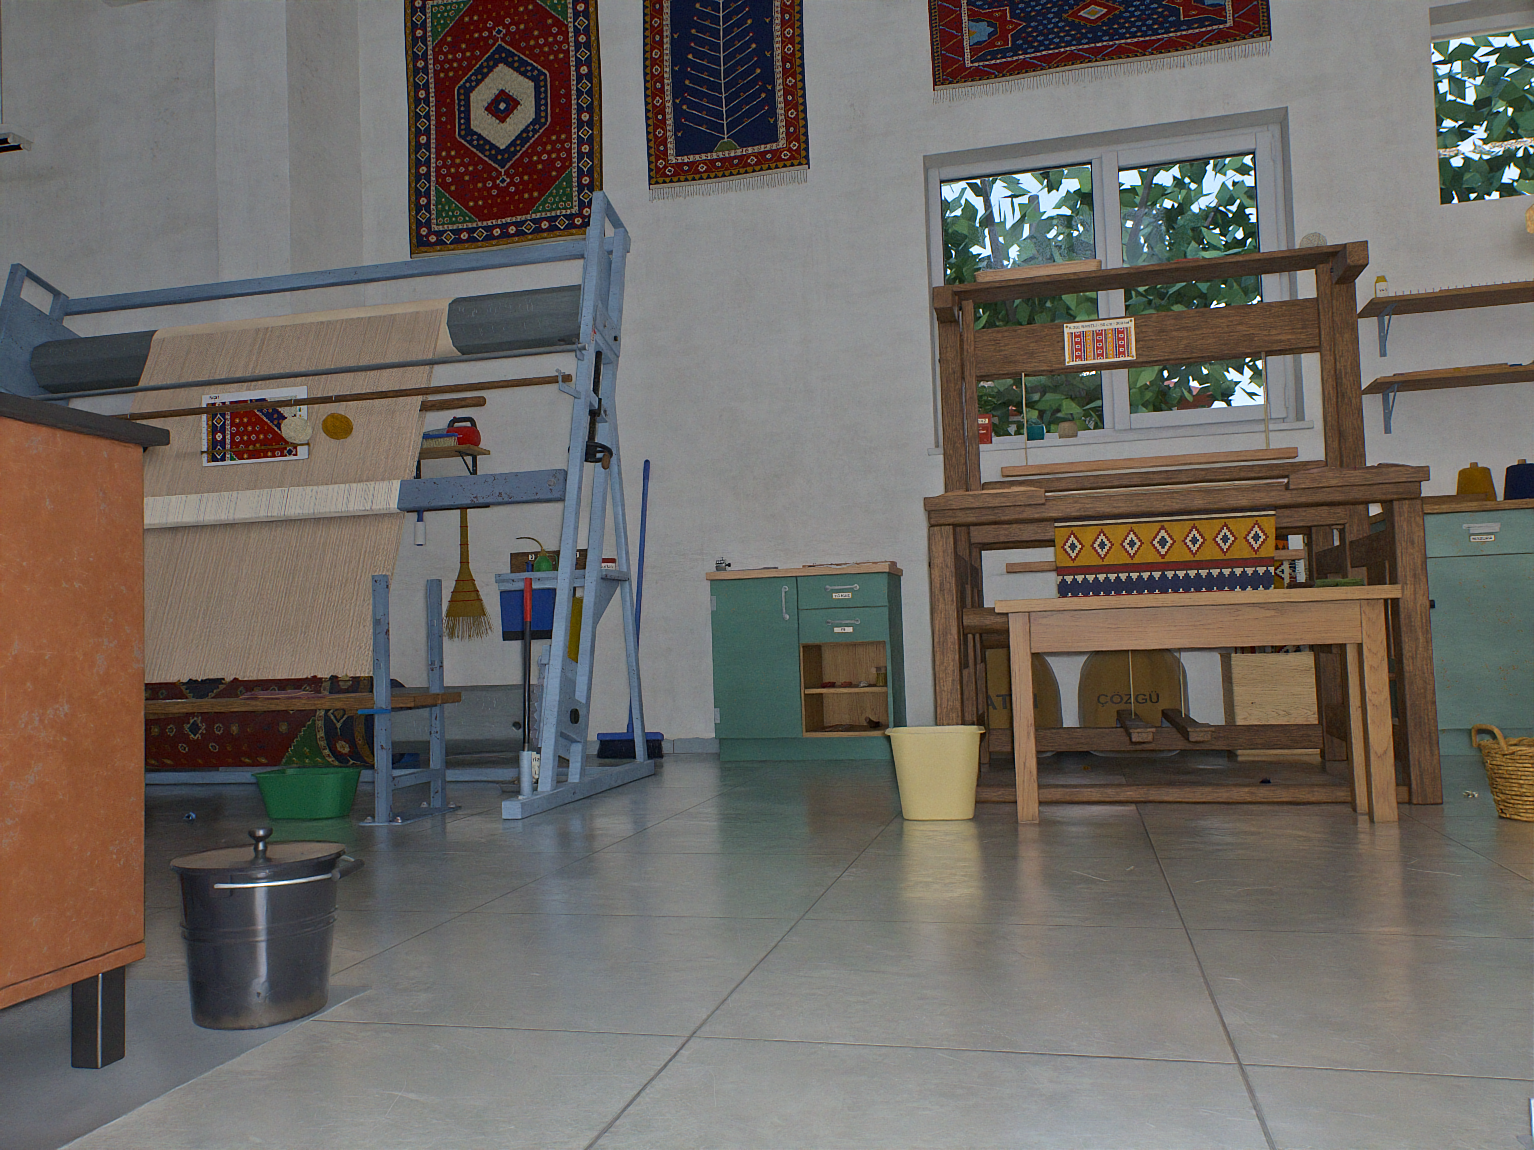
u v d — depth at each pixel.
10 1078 1.371
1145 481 3.719
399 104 5.673
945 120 5.048
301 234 5.224
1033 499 3.250
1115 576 3.361
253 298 5.174
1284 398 4.795
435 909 2.188
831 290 5.132
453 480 3.930
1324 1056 1.298
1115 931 1.859
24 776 1.291
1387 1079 1.228
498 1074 1.323
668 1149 1.111
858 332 5.095
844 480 5.080
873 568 4.609
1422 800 3.057
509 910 2.156
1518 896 2.019
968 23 5.032
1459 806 3.010
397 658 5.543
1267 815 2.956
